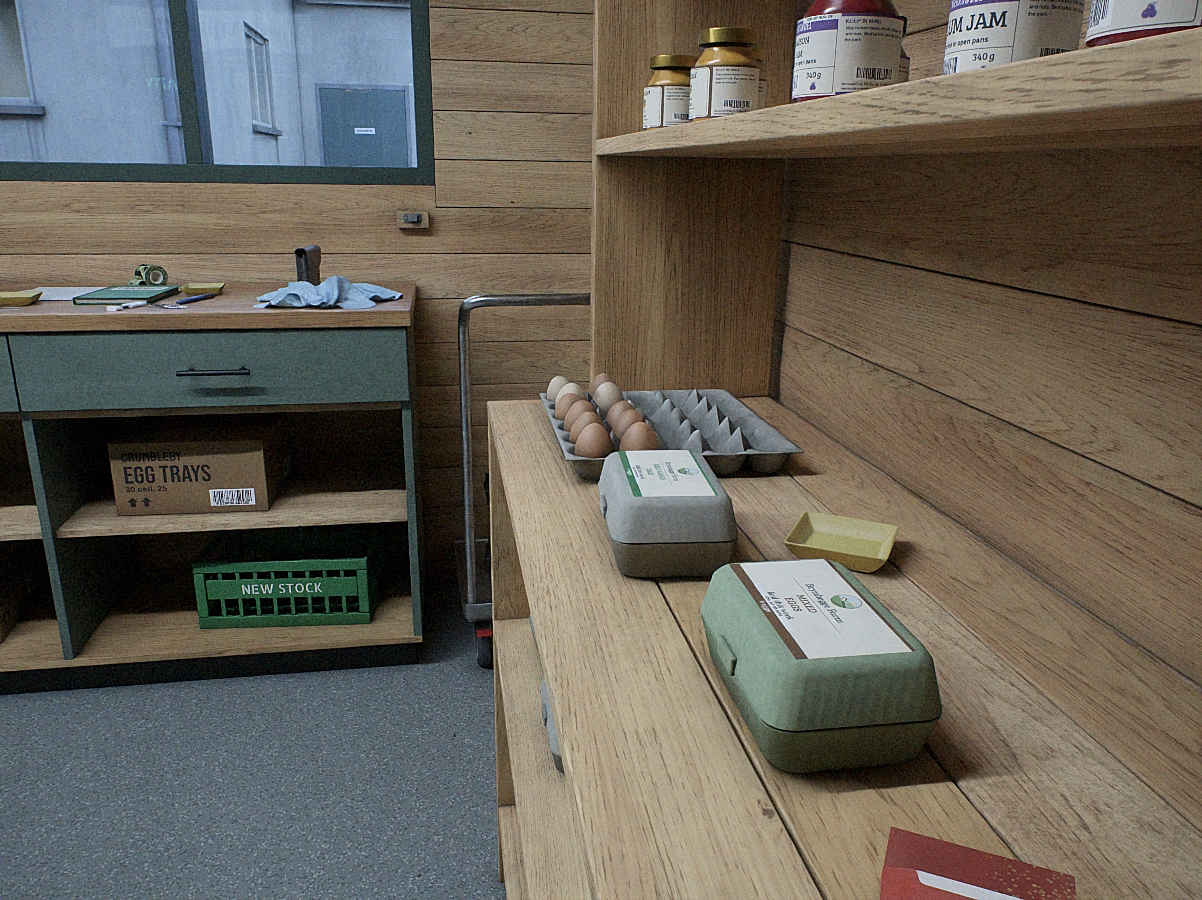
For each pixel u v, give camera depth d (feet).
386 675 7.119
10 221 7.209
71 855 5.219
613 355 4.283
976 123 1.224
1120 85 0.929
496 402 4.294
